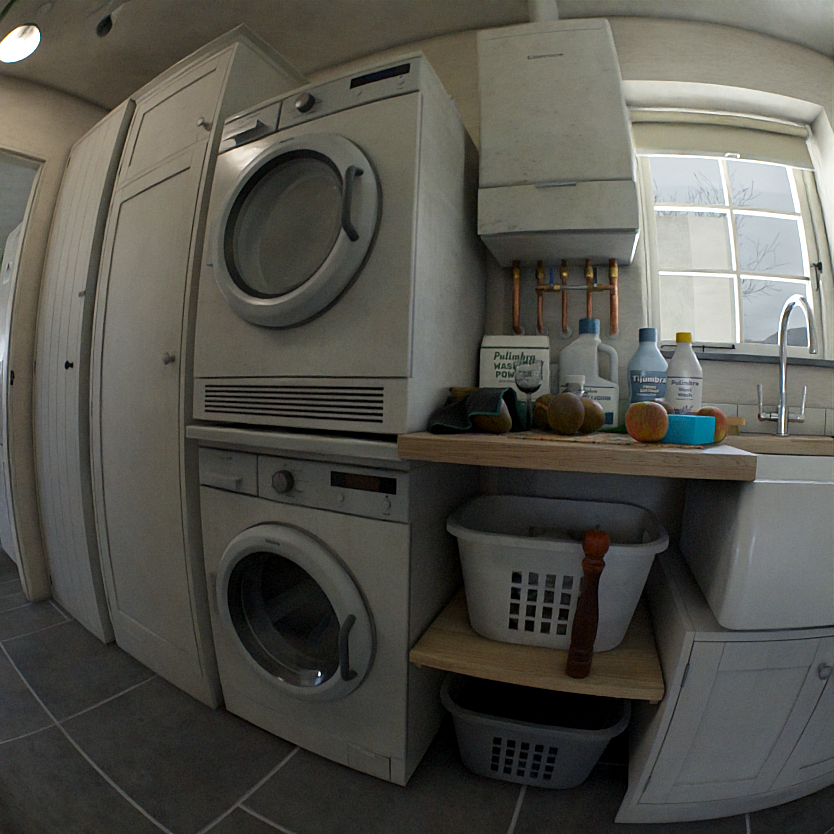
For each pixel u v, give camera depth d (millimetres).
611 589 761
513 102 979
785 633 538
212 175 1021
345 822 716
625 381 1174
